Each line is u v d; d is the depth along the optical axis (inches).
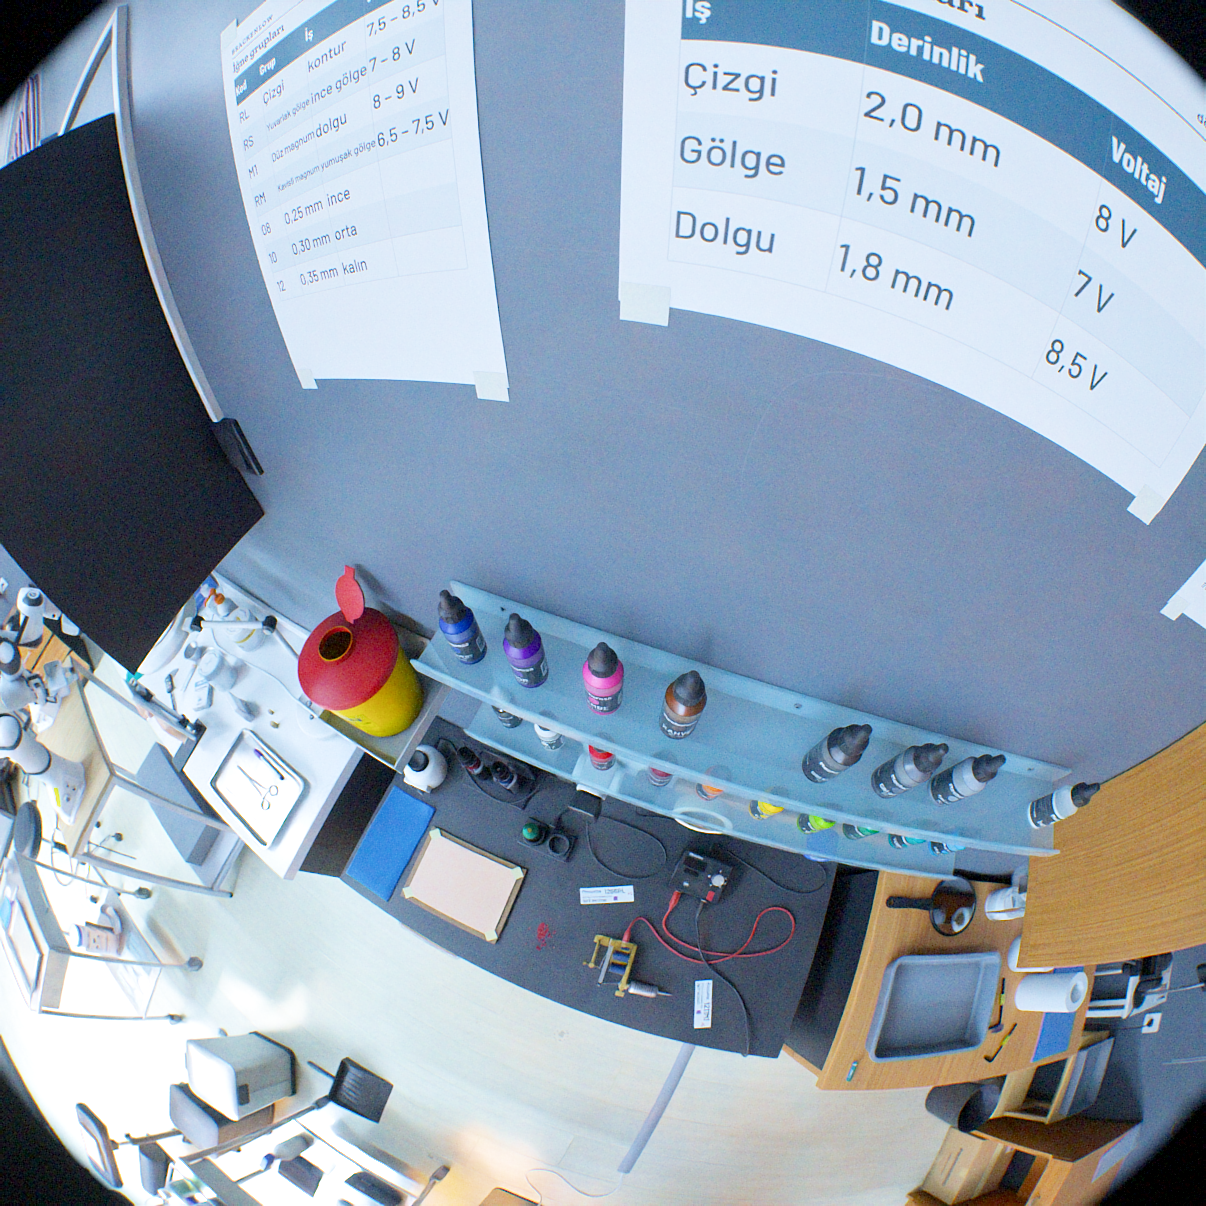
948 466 6.32
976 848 19.89
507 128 4.40
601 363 7.66
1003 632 8.22
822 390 6.46
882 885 25.01
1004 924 20.40
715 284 5.76
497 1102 31.83
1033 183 2.25
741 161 4.07
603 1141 28.19
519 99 3.94
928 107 2.28
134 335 8.83
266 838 25.79
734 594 11.18
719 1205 18.09
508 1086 33.86
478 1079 34.12
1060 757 10.40
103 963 24.32
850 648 10.96
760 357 6.48
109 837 41.16
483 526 12.99
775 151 3.78
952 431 5.83
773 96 3.10
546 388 8.51
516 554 13.46
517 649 13.05
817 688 12.92
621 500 10.20
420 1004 40.91
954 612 8.55
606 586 12.99
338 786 30.26
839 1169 19.35
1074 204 2.05
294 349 9.67
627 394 8.00
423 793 32.79
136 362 9.50
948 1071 13.19
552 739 18.99
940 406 5.64
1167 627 5.16
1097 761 9.57
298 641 38.14
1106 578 5.72
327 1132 21.40
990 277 3.71
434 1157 23.05
